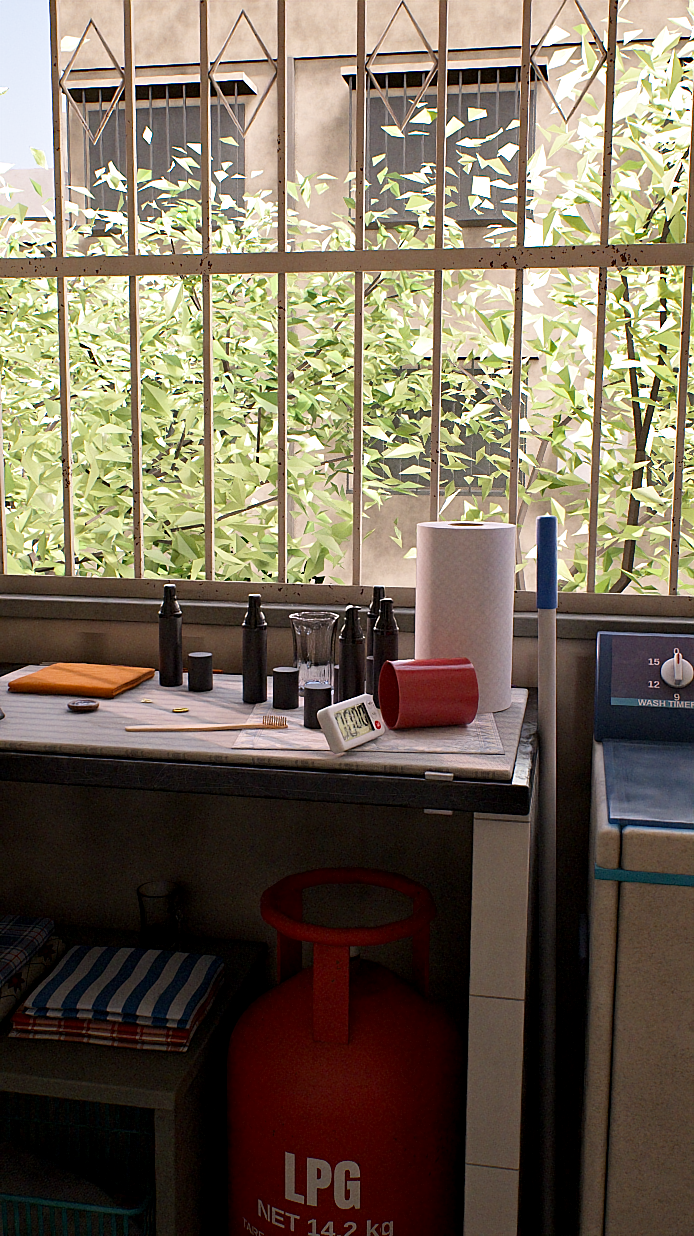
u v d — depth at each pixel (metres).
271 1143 1.451
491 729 1.405
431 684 1.372
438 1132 1.470
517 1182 1.325
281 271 1.739
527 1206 1.833
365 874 1.627
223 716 1.466
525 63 1.638
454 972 1.799
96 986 1.580
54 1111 1.970
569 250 1.658
